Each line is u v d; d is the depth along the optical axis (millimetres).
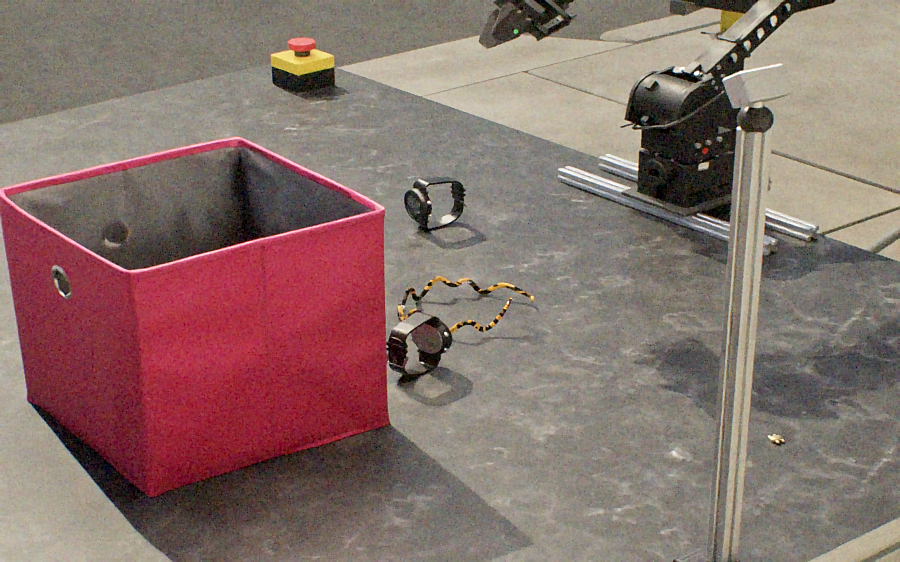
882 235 4321
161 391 1883
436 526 1880
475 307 2338
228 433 1953
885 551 1932
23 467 1990
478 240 2526
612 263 2456
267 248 1884
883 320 2298
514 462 1993
